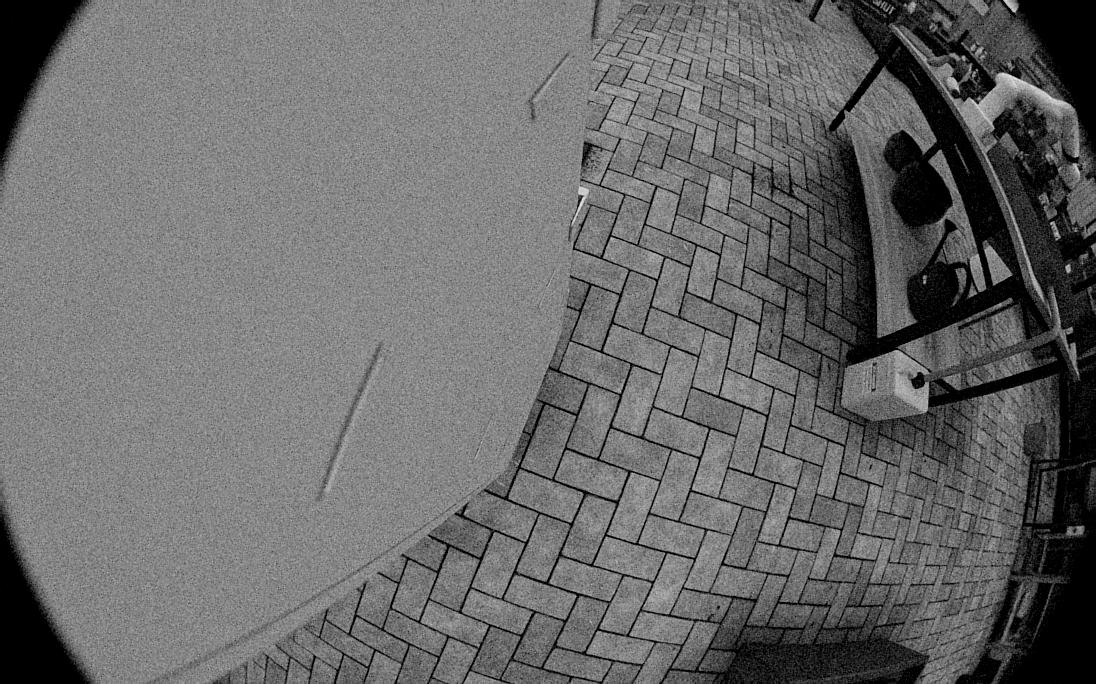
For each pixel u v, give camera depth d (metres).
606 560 0.923
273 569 0.071
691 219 1.259
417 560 0.909
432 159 0.093
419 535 0.233
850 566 0.871
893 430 1.024
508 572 0.909
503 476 0.993
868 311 1.175
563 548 0.935
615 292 1.163
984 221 0.465
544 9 0.105
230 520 0.053
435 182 0.101
